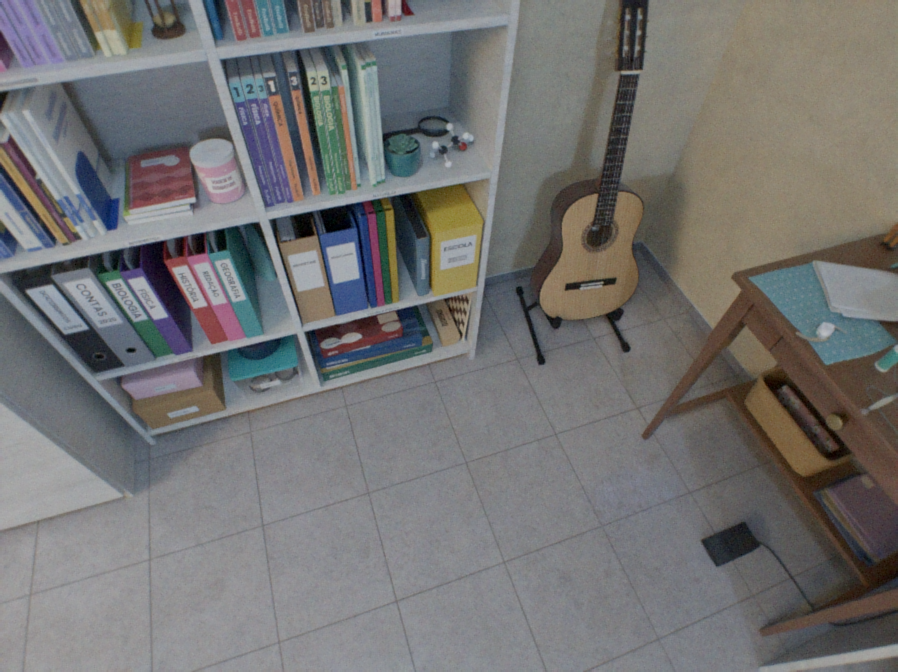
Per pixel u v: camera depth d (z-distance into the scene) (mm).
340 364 1659
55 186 927
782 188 1485
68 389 1281
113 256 1160
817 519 1343
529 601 1365
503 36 975
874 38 1148
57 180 919
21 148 850
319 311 1403
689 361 1865
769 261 1593
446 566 1413
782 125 1433
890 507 1298
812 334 990
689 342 1919
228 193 1085
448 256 1383
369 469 1576
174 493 1507
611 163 1452
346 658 1270
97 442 1362
